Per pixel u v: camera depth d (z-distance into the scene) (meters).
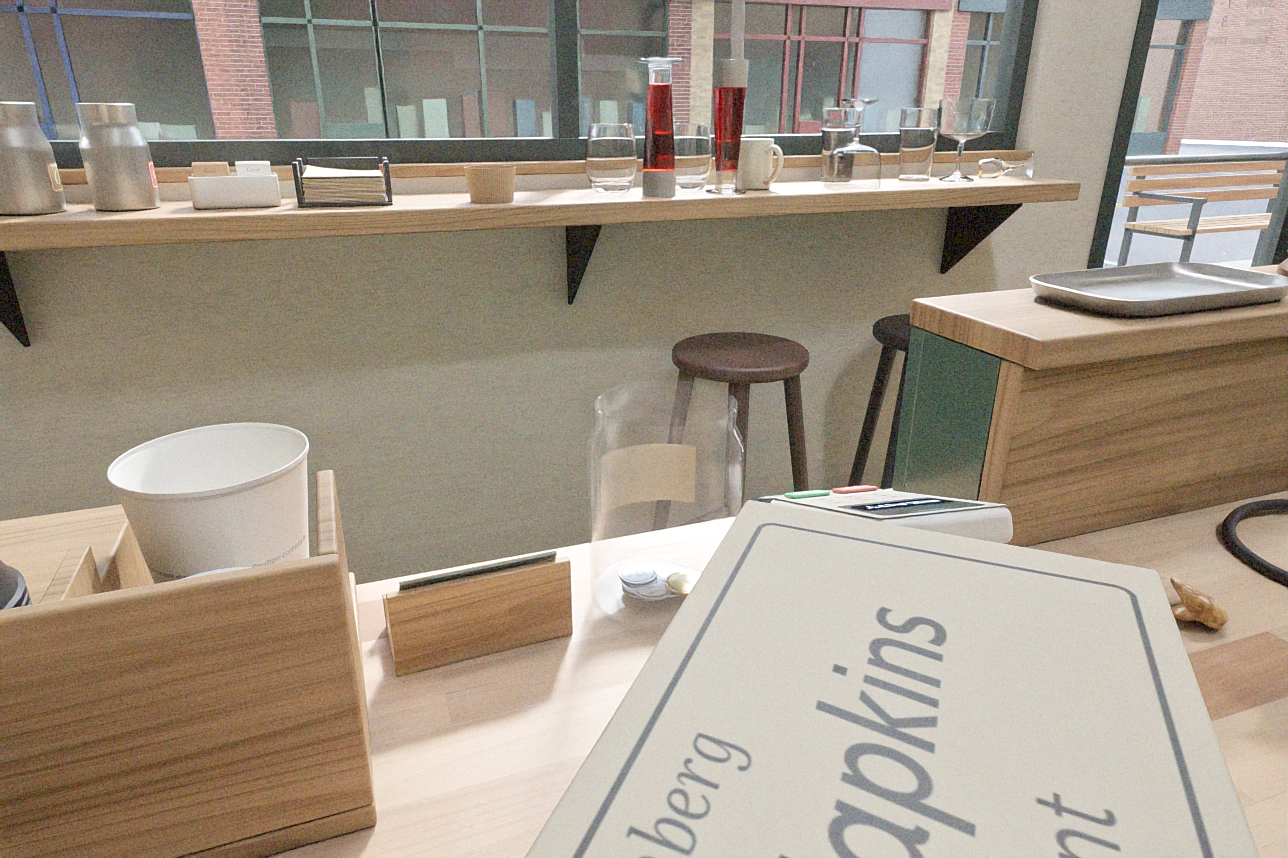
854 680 0.197
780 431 2.091
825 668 0.201
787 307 1.974
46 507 1.554
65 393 1.501
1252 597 0.520
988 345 0.543
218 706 0.309
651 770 0.170
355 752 0.337
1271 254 2.677
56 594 0.322
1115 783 0.168
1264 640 0.478
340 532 0.361
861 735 0.180
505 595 0.453
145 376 1.537
